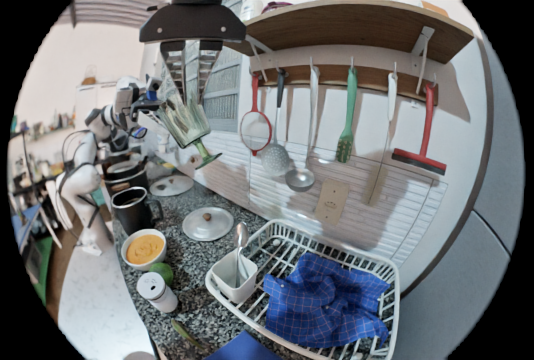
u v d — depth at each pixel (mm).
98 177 339
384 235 325
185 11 78
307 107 388
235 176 629
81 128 948
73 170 241
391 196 301
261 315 224
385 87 240
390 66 221
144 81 1438
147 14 948
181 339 140
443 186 199
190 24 94
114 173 497
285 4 205
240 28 118
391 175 292
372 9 107
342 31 211
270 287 250
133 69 1577
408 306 176
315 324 174
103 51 897
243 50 385
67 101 689
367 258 366
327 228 436
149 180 808
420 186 245
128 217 336
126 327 136
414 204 261
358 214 369
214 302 250
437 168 182
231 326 200
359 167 340
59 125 625
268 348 157
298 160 444
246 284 227
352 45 256
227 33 119
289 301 218
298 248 426
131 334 125
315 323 175
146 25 71
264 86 442
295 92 394
